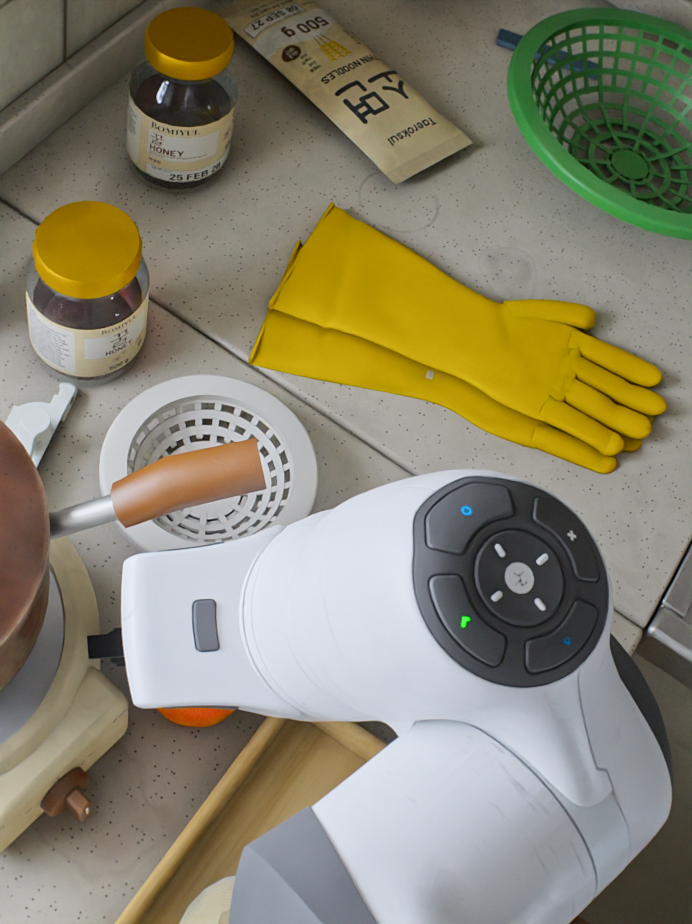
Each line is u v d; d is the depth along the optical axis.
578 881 0.389
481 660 0.354
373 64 0.941
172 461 0.524
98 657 0.581
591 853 0.391
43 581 0.510
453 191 0.929
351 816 0.386
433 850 0.371
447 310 0.850
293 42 0.939
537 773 0.391
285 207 0.888
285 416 0.759
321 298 0.833
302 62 0.932
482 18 1.045
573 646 0.362
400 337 0.832
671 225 0.857
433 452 0.809
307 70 0.930
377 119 0.916
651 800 0.407
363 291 0.845
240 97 0.936
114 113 0.902
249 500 0.755
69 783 0.603
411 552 0.361
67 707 0.604
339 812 0.390
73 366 0.753
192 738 0.682
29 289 0.809
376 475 0.791
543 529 0.372
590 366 0.854
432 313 0.846
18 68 0.802
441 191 0.927
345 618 0.383
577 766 0.383
